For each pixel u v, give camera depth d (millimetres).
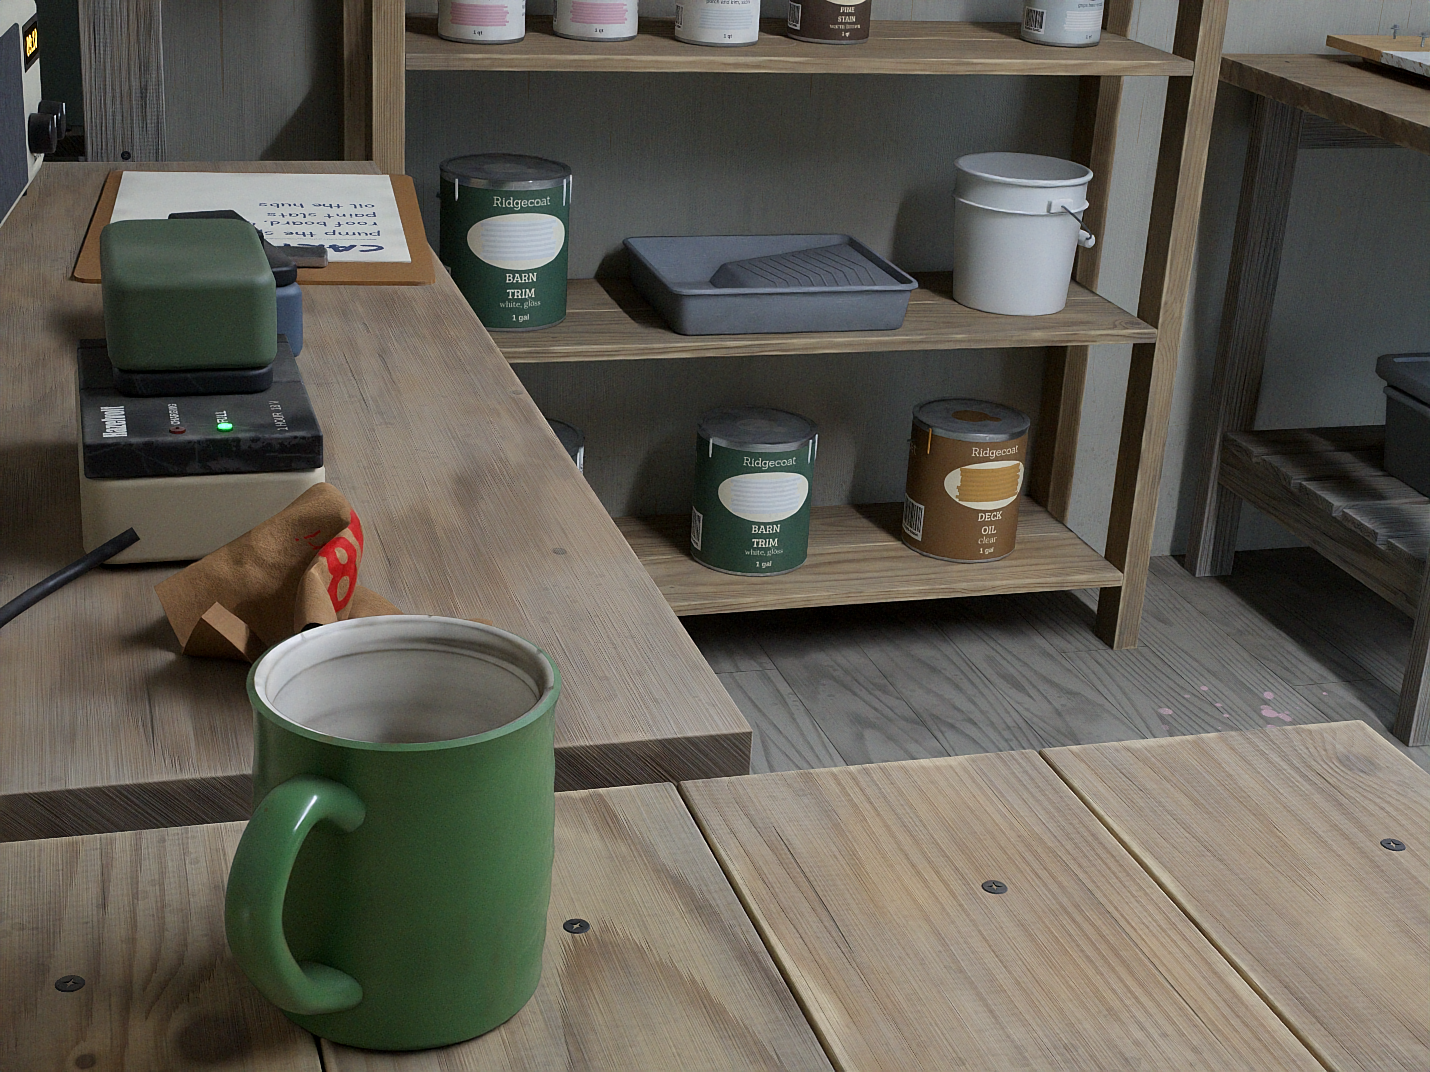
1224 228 3219
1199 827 719
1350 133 3115
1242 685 2965
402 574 933
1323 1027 612
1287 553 3448
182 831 679
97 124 1714
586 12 2599
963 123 3034
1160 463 2955
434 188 2851
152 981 601
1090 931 654
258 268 948
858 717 2803
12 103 1392
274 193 1574
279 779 555
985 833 707
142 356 934
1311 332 3332
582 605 913
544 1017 595
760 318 2731
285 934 569
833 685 2890
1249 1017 615
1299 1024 613
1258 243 3139
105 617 874
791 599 2867
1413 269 3343
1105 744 773
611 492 3090
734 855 684
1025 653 3024
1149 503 2974
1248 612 3210
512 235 2640
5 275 1342
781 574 2933
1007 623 3119
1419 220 3313
